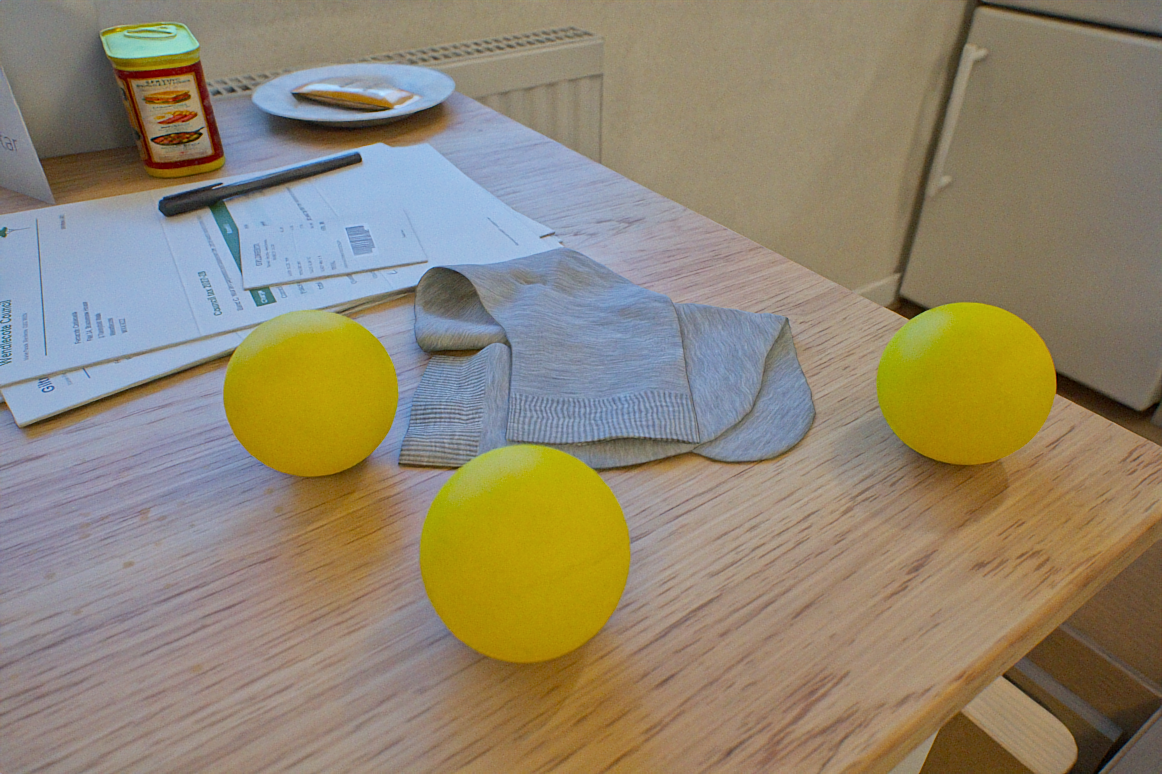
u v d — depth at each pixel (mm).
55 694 251
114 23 798
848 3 1378
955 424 307
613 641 268
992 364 300
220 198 534
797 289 462
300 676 257
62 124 612
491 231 505
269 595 283
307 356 293
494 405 362
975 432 306
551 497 232
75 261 468
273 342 296
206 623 273
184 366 388
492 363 381
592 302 436
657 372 378
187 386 382
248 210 527
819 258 1690
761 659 263
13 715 246
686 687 255
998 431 305
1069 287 1567
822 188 1582
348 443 303
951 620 277
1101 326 1542
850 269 1778
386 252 477
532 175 598
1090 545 305
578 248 502
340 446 302
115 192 565
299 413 291
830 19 1372
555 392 371
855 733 243
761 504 321
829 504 321
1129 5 1337
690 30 1211
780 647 267
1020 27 1484
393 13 948
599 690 254
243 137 658
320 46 919
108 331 408
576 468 246
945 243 1750
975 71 1576
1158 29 1317
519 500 230
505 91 969
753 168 1438
